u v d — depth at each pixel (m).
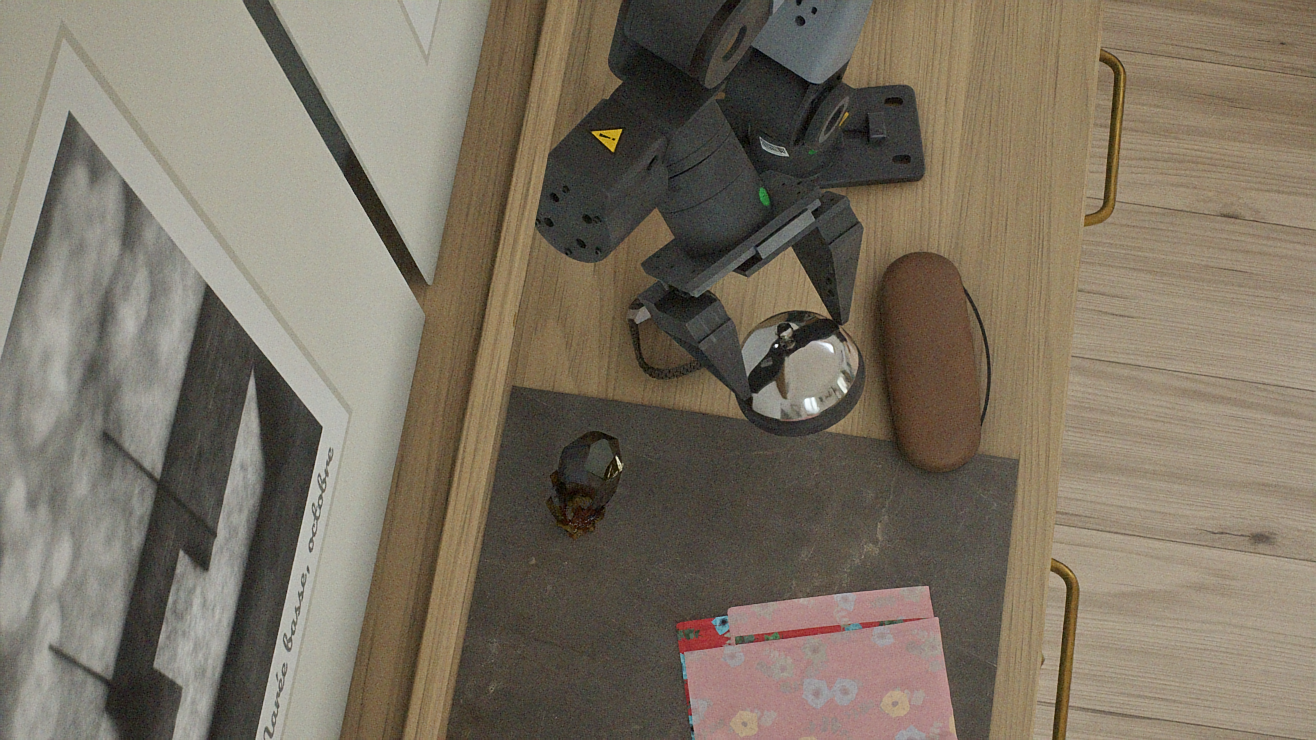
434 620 0.996
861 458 1.516
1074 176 1.592
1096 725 2.234
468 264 1.072
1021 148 1.600
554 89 1.097
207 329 0.779
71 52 0.646
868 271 1.566
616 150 1.198
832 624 1.474
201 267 0.767
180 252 0.747
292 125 0.845
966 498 1.506
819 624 1.474
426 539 1.024
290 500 0.890
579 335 1.550
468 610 1.481
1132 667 2.255
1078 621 2.272
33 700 0.666
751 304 1.558
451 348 1.057
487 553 1.493
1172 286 2.401
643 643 1.472
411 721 0.980
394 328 1.011
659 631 1.474
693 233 1.276
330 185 0.898
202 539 0.796
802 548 1.494
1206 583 2.285
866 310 1.556
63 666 0.686
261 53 0.803
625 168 1.193
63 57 0.641
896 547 1.494
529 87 1.092
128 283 0.706
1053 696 2.244
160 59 0.712
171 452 0.757
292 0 0.830
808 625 1.473
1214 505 2.315
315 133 0.873
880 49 1.628
